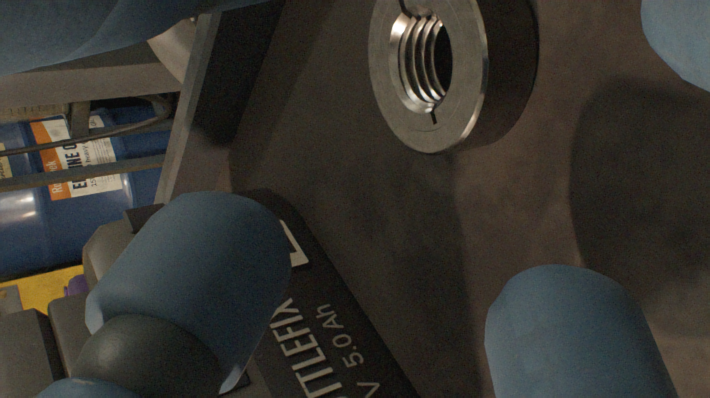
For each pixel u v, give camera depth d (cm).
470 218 14.8
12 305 221.7
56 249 238.9
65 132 241.2
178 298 8.9
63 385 8.0
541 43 12.2
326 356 17.8
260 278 9.8
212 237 9.6
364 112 17.7
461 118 12.4
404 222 17.1
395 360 18.7
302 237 21.1
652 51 10.4
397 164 16.8
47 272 249.6
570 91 11.8
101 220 241.4
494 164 13.8
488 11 11.7
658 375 9.4
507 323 10.2
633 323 9.8
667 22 7.3
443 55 14.5
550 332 9.7
